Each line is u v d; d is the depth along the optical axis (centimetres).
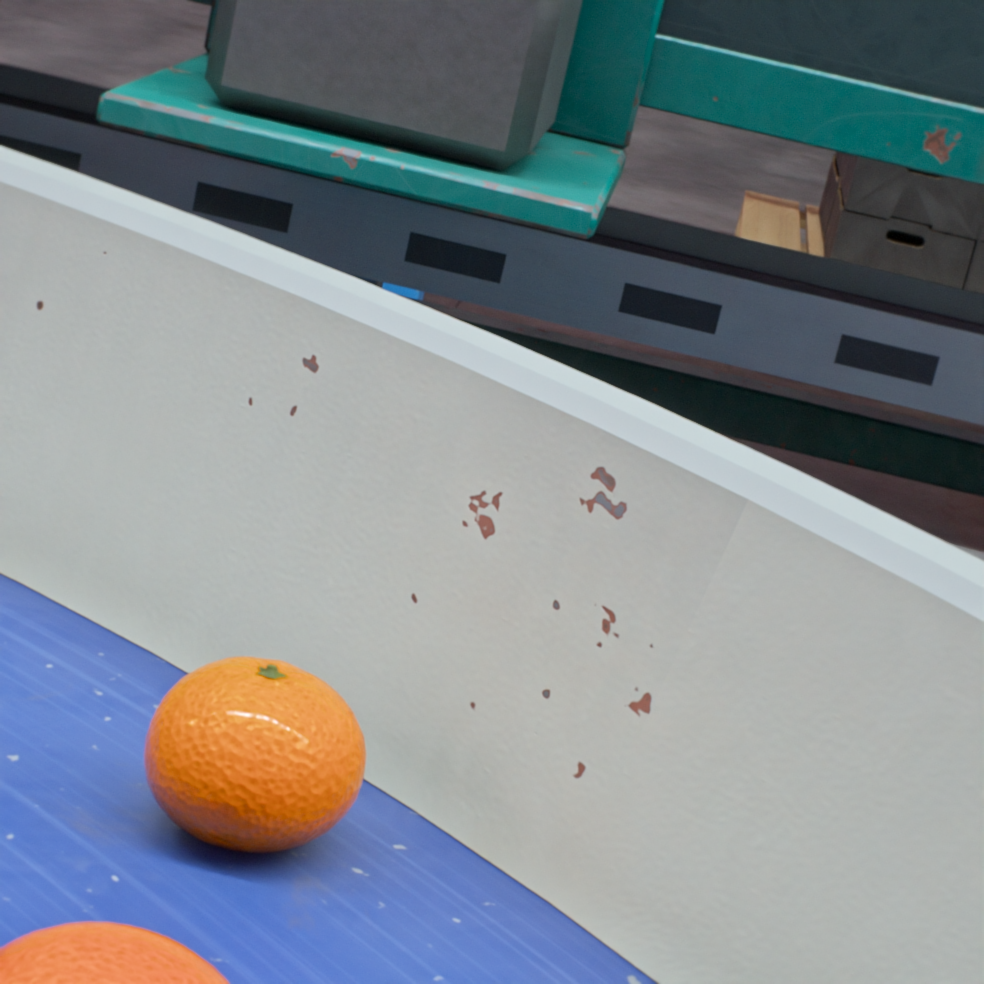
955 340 112.7
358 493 74.2
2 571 80.9
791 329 113.4
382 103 89.3
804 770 62.1
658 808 65.0
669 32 102.7
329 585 74.2
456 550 71.5
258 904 62.5
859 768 60.9
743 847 62.8
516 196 87.6
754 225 615.2
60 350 81.6
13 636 76.0
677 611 66.1
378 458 74.0
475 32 88.3
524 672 69.1
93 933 48.6
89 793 66.6
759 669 63.8
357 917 63.0
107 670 75.1
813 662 62.7
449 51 88.5
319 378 75.8
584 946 64.2
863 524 63.0
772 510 64.7
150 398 79.4
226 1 89.5
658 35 102.5
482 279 114.4
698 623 65.5
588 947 64.2
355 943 61.6
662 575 66.7
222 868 64.0
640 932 64.1
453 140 89.4
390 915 63.5
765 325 113.5
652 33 101.5
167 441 78.7
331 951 61.0
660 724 65.6
